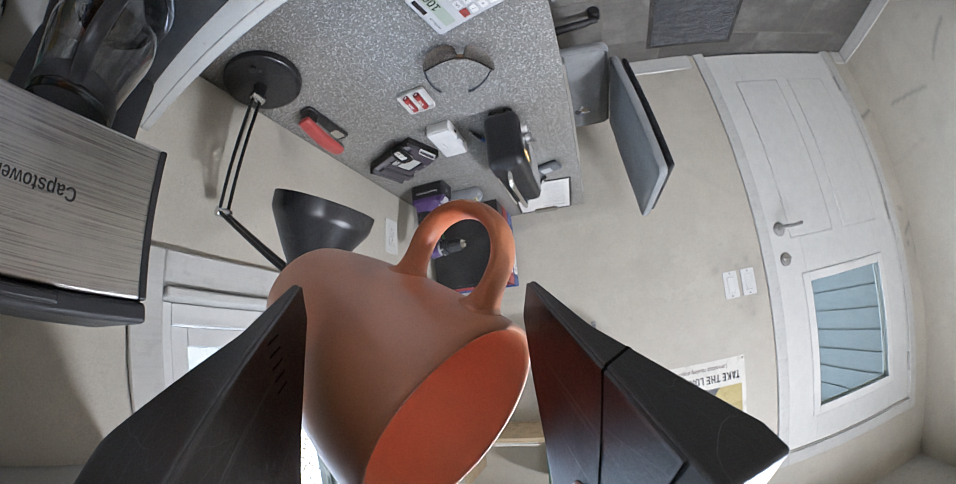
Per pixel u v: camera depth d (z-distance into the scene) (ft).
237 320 1.919
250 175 1.976
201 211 1.577
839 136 3.659
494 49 1.893
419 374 0.251
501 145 2.417
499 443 3.942
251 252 1.932
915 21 1.457
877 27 2.383
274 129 2.214
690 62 4.765
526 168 2.515
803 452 3.073
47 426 0.450
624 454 0.176
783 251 3.848
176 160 1.405
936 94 1.616
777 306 3.713
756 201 4.060
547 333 0.287
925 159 2.252
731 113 4.423
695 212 4.393
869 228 3.286
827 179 3.697
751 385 3.673
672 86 4.806
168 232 1.344
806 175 3.845
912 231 2.838
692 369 4.016
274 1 0.834
